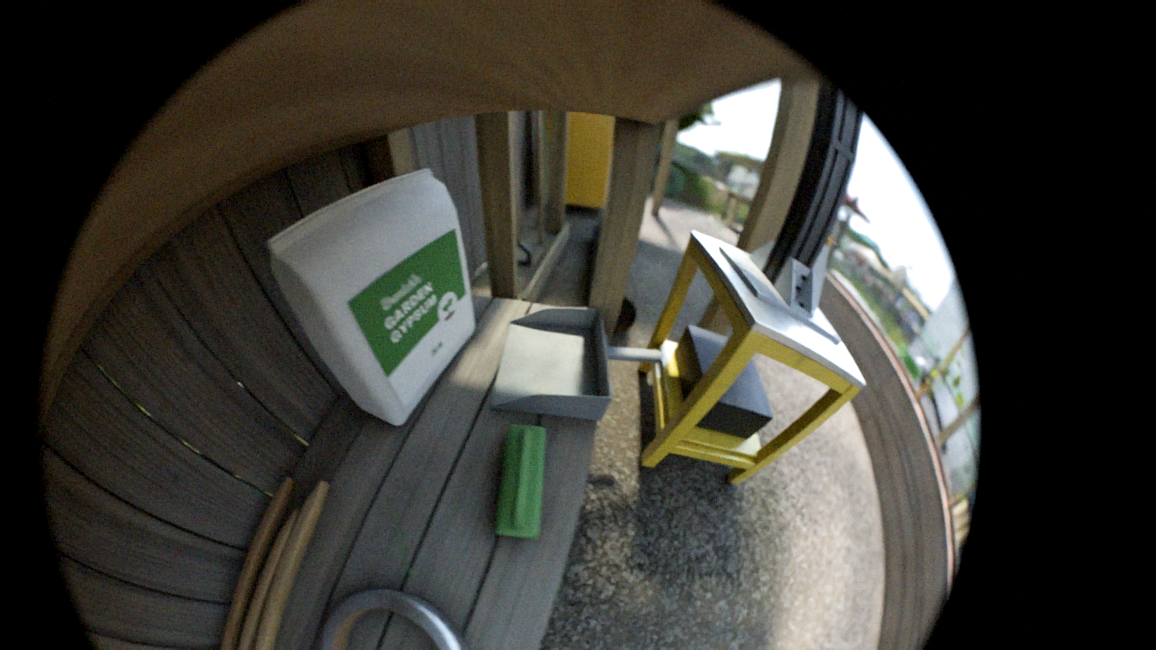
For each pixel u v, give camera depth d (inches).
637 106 4.84
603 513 23.05
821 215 5.33
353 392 16.29
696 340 20.97
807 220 6.30
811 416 12.28
